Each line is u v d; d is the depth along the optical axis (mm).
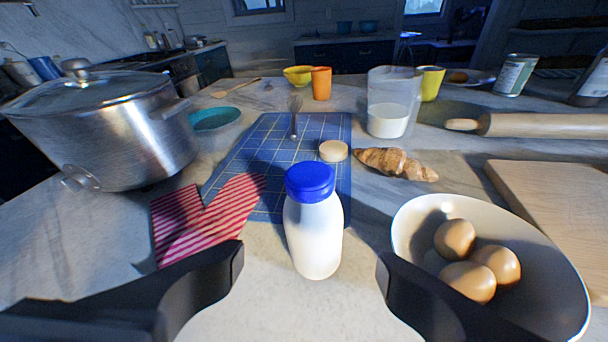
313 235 193
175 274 86
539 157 421
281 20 2548
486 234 267
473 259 233
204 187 424
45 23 1572
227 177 444
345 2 2342
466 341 54
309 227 190
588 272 227
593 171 347
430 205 286
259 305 249
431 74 621
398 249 240
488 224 265
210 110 734
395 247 229
